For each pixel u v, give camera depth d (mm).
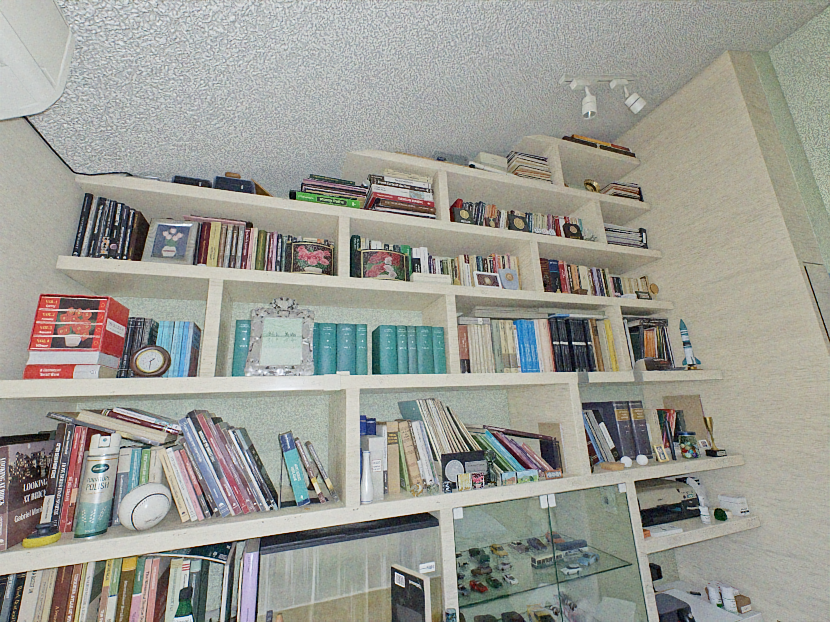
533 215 2040
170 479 1045
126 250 1275
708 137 1947
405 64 1261
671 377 1707
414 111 1511
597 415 1696
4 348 959
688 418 1965
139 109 1081
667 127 2163
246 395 1321
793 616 1543
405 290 1539
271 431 1504
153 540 941
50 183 1110
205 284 1352
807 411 1532
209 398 1419
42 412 1126
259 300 1572
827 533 1460
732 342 1799
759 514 1667
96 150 1169
